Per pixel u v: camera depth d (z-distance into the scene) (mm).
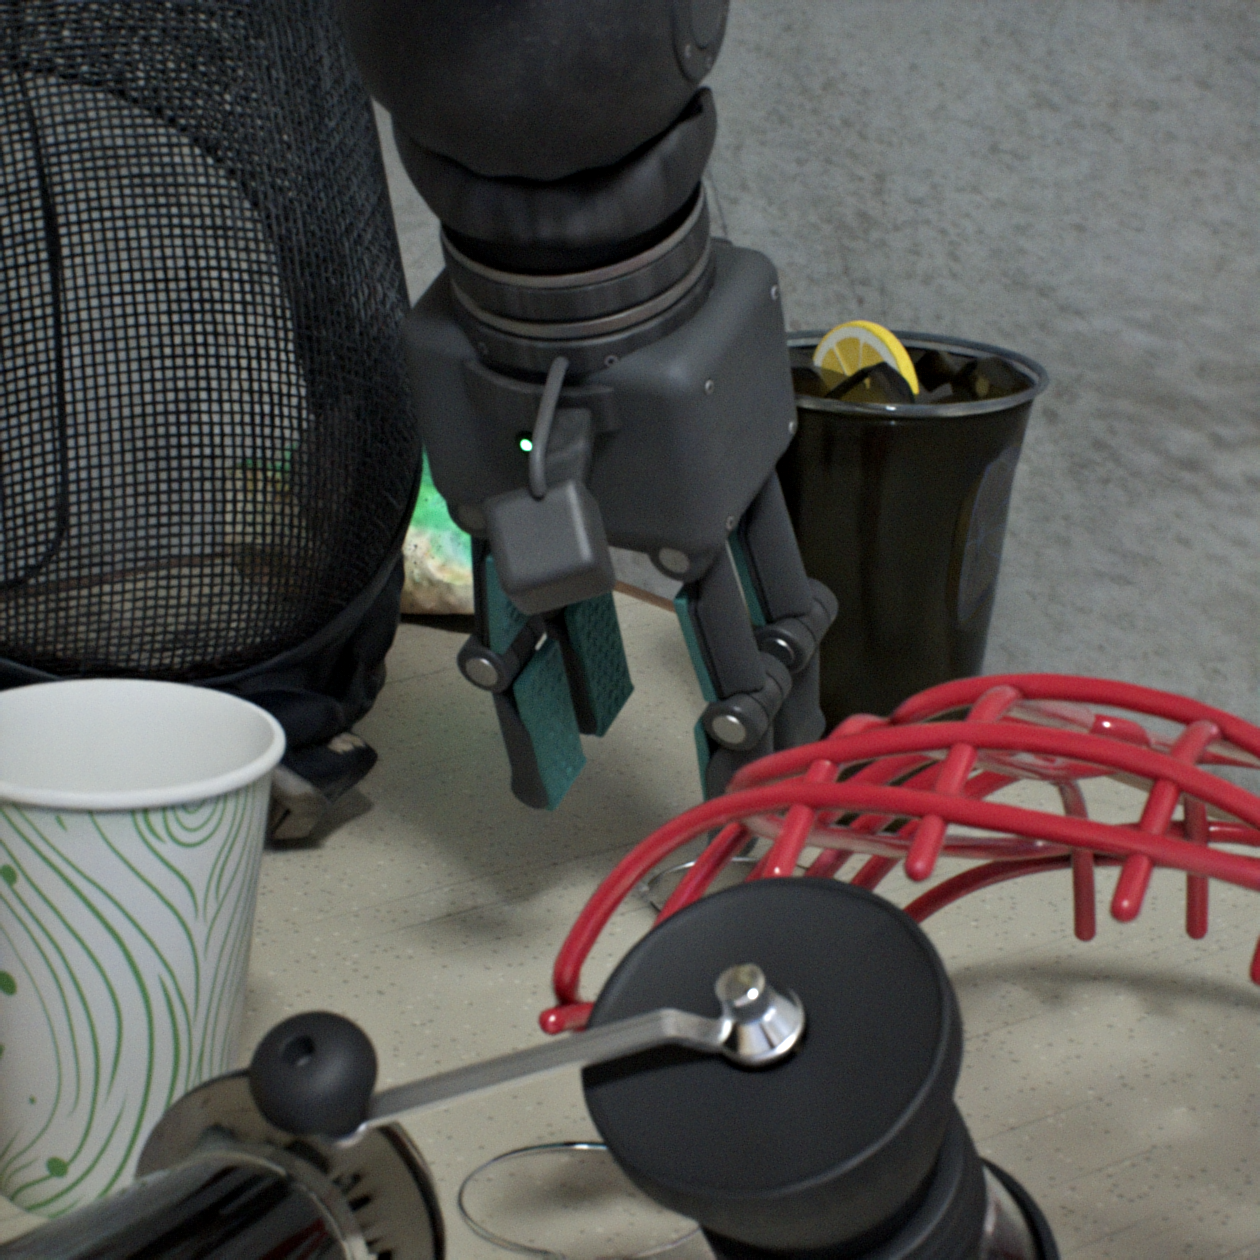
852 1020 671
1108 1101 921
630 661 1246
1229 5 1093
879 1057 664
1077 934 942
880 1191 665
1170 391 1137
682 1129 667
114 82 1020
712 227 1287
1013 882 1063
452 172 839
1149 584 1158
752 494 894
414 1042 939
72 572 1657
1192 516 1139
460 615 1288
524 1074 670
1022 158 1168
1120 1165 886
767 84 1253
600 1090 677
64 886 801
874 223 1224
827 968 680
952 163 1192
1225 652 1139
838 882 691
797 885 694
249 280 1014
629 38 790
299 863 1055
